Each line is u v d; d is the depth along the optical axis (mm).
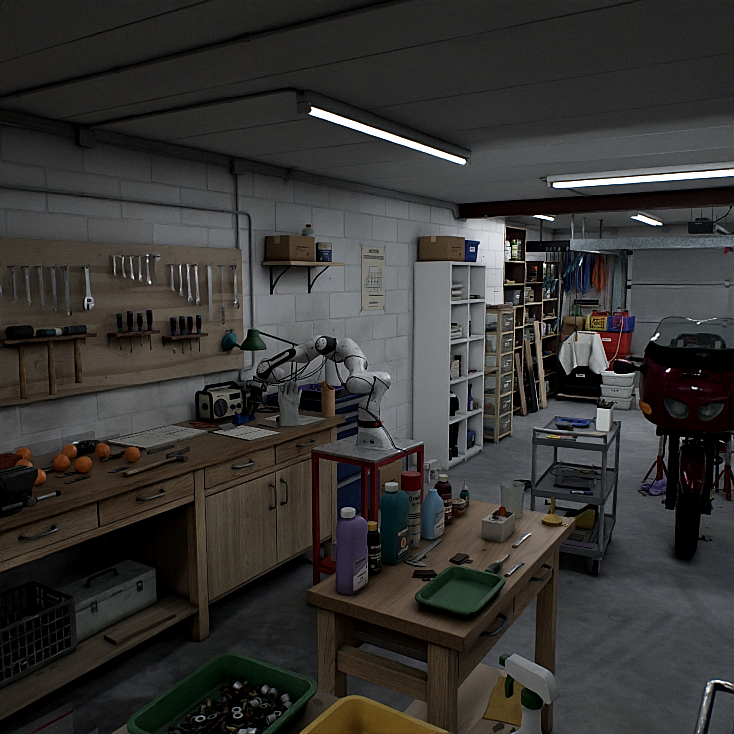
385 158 4129
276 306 4514
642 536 4555
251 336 3859
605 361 9265
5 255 2918
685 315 9401
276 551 3673
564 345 9388
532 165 4395
